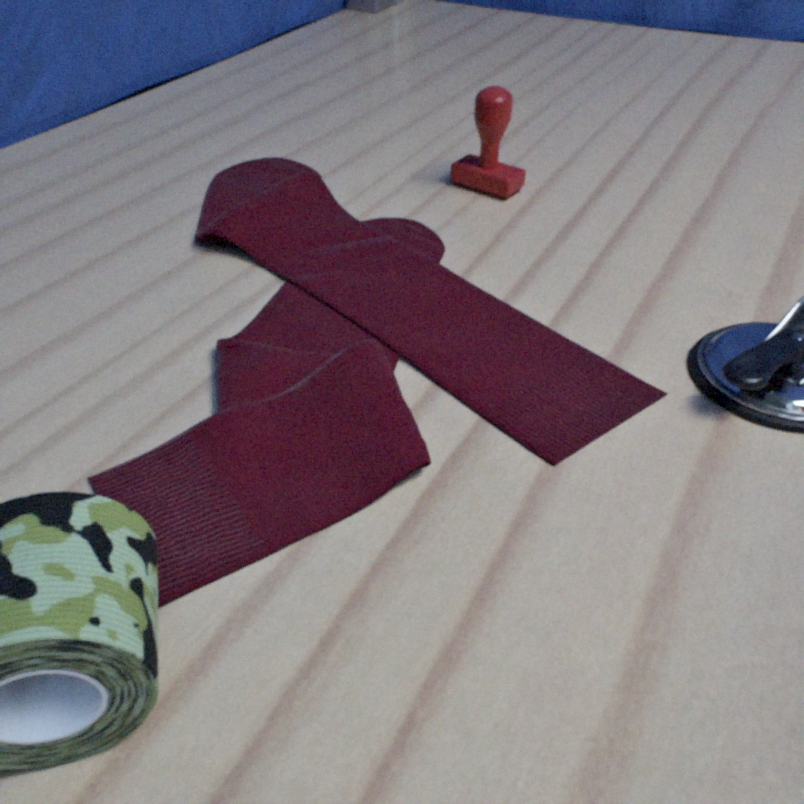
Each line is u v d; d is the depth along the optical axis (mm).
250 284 428
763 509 303
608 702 242
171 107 632
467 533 292
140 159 554
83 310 406
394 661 251
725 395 349
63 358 374
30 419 340
